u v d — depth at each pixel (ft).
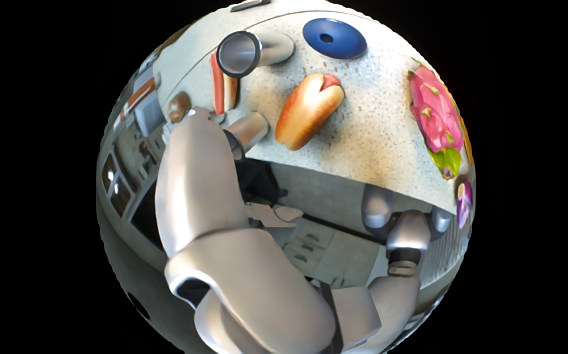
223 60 0.329
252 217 0.300
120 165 2.970
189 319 3.789
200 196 0.169
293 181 5.565
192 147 0.182
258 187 5.917
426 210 2.811
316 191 5.259
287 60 0.437
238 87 0.660
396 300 0.480
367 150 0.576
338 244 5.302
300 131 0.544
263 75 0.545
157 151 4.227
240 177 6.175
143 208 8.923
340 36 0.180
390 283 0.620
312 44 0.258
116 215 2.632
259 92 0.636
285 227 0.352
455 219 0.921
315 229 5.995
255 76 0.565
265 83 0.578
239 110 0.798
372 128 0.489
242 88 0.656
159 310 2.134
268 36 0.261
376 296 0.611
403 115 0.357
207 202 0.173
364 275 4.168
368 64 0.294
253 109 0.743
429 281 1.081
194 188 0.167
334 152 0.691
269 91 0.607
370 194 1.174
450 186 0.320
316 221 6.446
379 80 0.321
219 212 0.179
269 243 0.179
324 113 0.455
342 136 0.602
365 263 4.459
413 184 0.516
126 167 3.665
